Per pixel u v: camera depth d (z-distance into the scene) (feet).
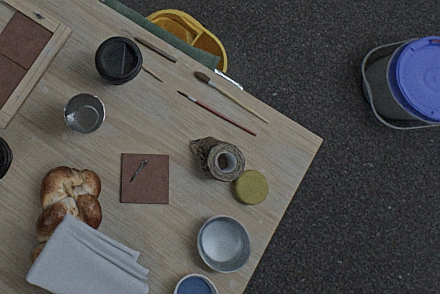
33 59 3.483
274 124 3.443
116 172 3.370
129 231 3.284
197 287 3.169
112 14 3.628
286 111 6.273
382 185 6.071
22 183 3.355
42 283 2.822
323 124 6.236
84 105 3.396
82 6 3.642
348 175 6.096
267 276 5.838
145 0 6.613
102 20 3.617
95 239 2.962
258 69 6.396
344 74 6.381
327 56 6.435
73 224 2.891
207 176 3.364
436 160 6.140
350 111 6.273
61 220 3.078
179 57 3.553
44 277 2.826
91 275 2.932
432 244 5.925
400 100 5.543
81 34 3.593
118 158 3.391
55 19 3.530
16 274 3.227
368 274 5.848
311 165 6.122
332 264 5.870
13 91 3.433
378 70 6.011
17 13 3.560
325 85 6.348
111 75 3.007
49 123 3.446
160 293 3.200
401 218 5.987
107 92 3.495
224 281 3.217
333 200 6.030
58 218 3.070
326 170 6.109
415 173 6.104
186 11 6.577
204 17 6.558
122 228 3.289
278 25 6.531
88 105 3.401
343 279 5.835
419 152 6.161
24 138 3.423
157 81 3.513
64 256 2.869
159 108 3.469
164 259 3.246
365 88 6.269
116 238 3.275
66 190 3.193
